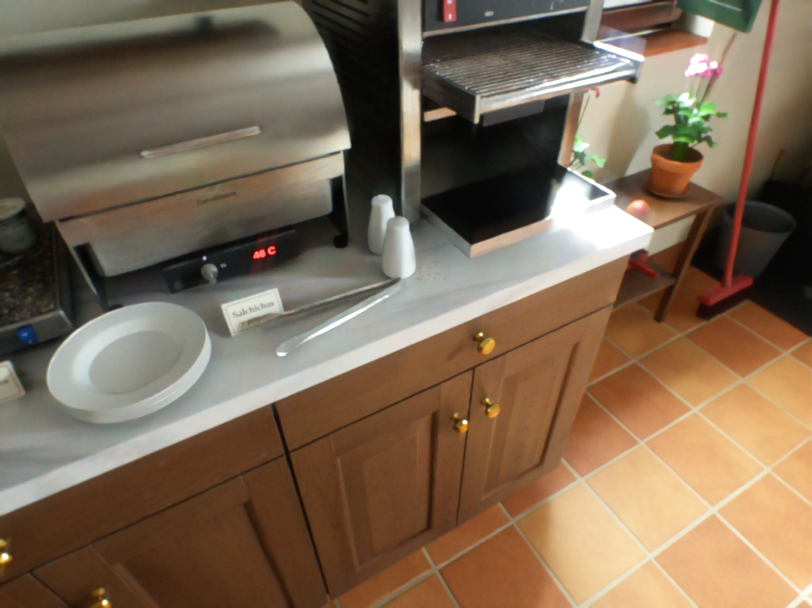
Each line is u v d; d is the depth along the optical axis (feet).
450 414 3.163
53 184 1.918
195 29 2.168
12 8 2.517
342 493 3.069
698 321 6.621
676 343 6.331
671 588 4.213
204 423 2.046
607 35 5.114
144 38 2.086
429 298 2.504
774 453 5.149
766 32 5.214
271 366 2.181
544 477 4.988
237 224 2.437
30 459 1.854
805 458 5.099
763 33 5.611
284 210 2.520
